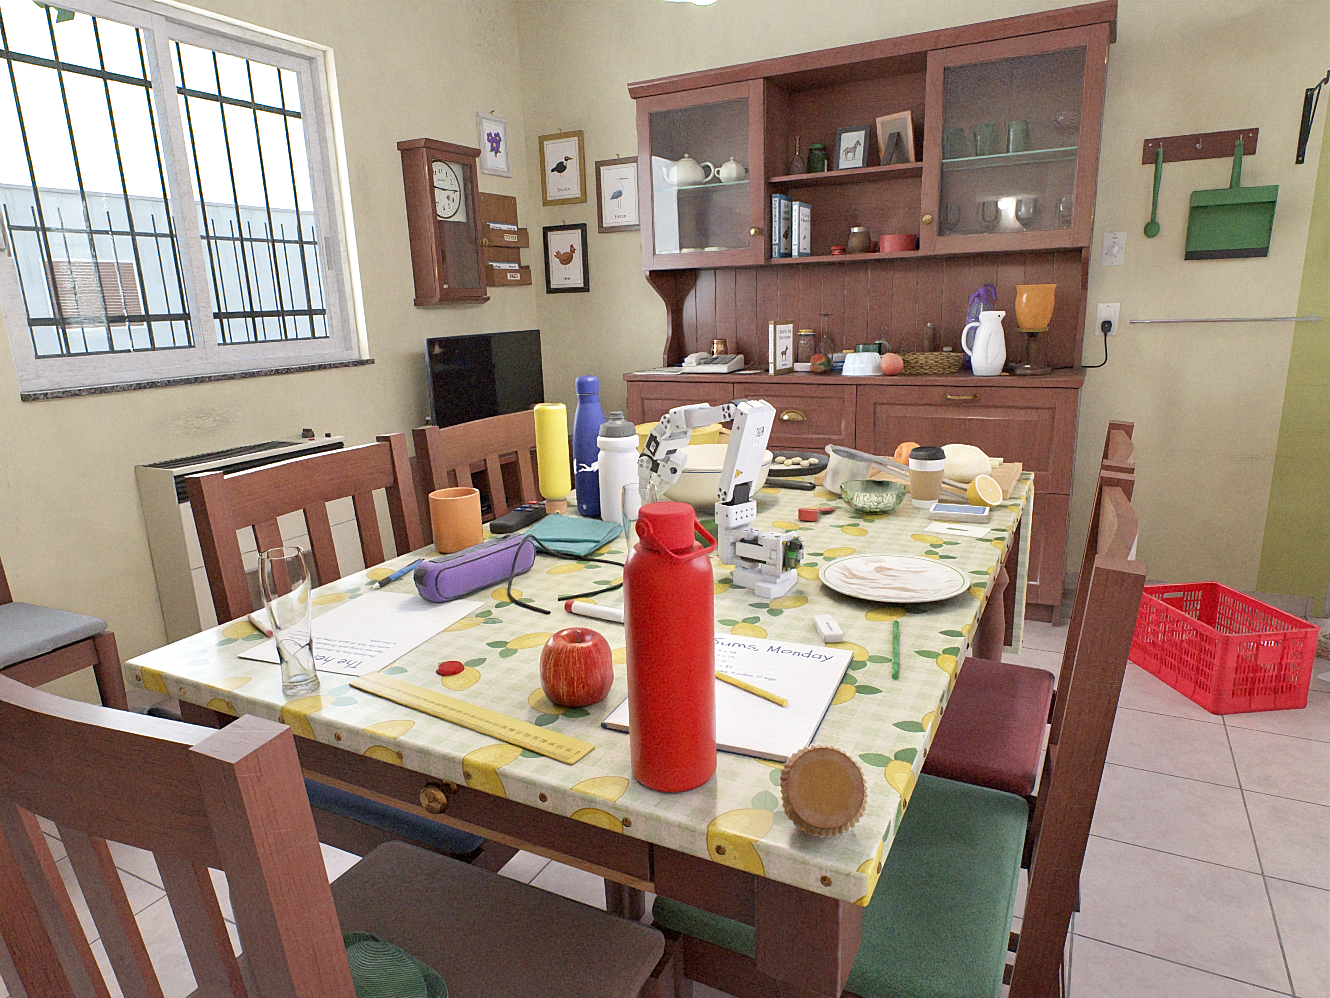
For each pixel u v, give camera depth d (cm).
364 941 87.1
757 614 105.8
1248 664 224.6
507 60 377.2
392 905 97.9
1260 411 284.8
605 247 386.1
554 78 378.4
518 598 114.6
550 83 379.9
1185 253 281.6
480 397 343.7
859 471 161.9
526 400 371.4
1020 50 267.2
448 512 133.9
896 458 177.4
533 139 390.6
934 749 127.1
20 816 59.9
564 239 393.7
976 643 186.4
